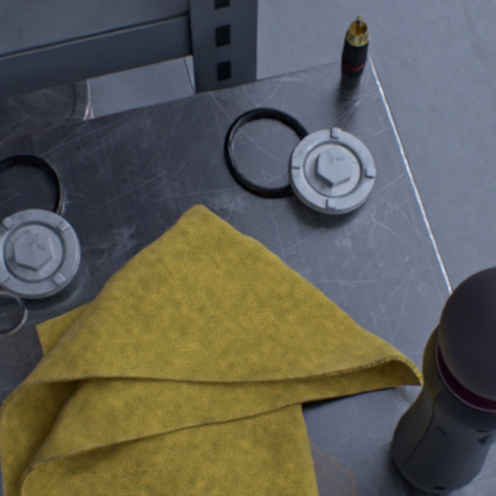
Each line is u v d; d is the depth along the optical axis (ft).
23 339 1.985
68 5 2.227
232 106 2.145
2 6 2.225
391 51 5.794
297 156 2.044
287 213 2.071
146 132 2.125
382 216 2.070
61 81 2.309
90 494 1.870
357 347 1.933
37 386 1.924
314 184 2.037
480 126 5.650
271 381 1.921
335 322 1.966
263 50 5.791
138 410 1.871
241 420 1.913
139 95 3.741
